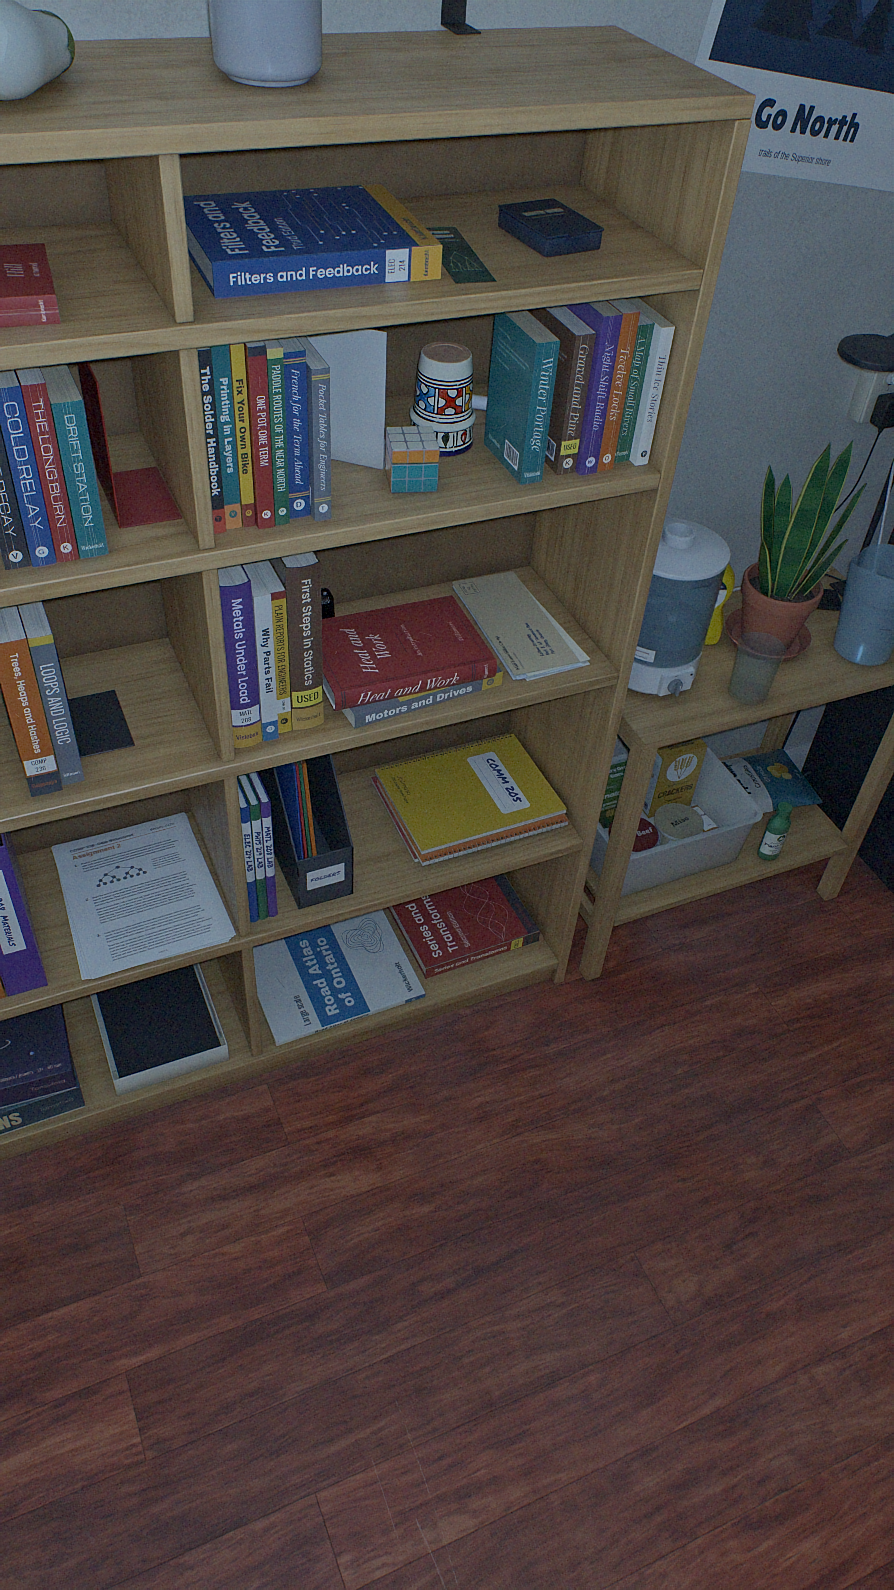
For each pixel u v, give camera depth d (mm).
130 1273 1785
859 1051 2161
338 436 1413
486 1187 1922
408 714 1594
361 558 1728
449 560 1799
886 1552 1584
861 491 1756
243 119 1006
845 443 2012
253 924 1774
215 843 1752
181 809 1922
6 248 1136
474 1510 1588
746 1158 1990
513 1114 2021
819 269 1741
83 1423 1633
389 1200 1895
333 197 1277
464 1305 1783
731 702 1881
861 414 1936
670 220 1323
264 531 1312
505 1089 2055
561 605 1800
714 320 1725
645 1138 2005
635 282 1264
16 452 1144
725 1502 1615
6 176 1211
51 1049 1837
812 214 1671
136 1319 1737
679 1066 2112
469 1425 1663
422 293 1191
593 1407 1691
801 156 1600
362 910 1822
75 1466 1594
